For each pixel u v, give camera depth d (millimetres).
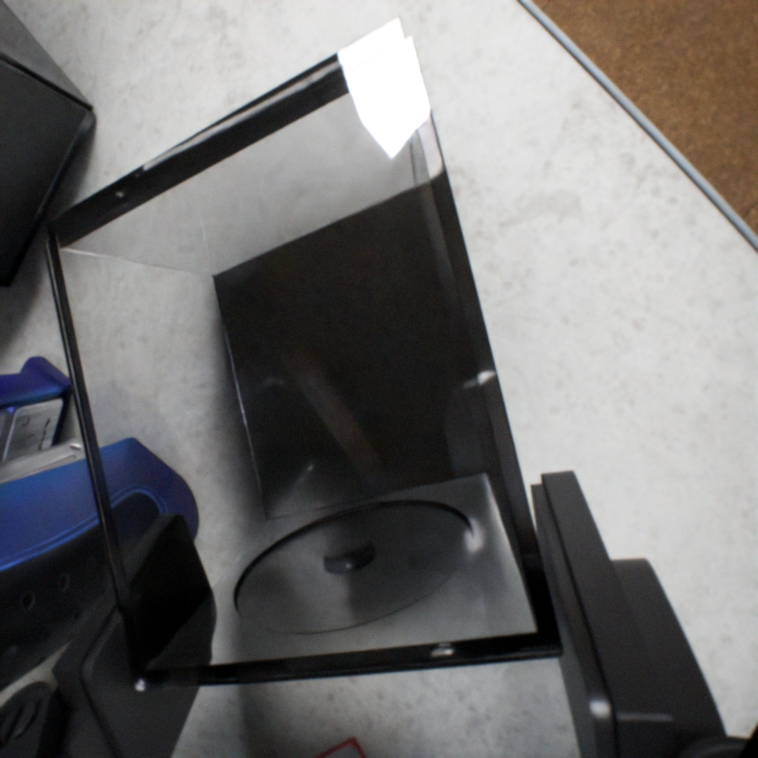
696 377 115
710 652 116
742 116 798
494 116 129
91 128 180
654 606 61
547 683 130
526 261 128
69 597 115
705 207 113
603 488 123
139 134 172
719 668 115
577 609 57
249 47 155
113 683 83
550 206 125
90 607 124
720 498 114
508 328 130
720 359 113
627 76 859
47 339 191
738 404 112
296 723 158
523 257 128
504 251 130
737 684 113
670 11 830
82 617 122
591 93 121
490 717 136
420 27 135
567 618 57
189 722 174
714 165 816
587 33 879
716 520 115
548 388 127
